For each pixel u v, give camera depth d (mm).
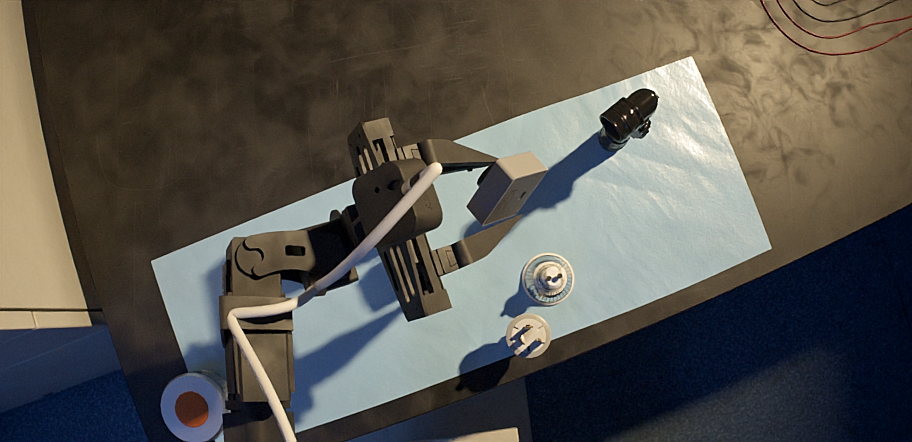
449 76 732
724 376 1484
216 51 739
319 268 505
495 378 703
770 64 731
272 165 726
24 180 684
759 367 1485
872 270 1501
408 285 544
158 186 725
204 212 722
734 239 712
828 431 1467
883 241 1507
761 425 1472
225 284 499
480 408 1473
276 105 732
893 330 1487
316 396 702
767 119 725
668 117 725
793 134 723
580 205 717
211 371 705
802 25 735
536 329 652
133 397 704
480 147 724
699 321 1497
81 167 729
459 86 731
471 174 722
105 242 720
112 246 720
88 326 733
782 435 1469
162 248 719
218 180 725
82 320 720
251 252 491
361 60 735
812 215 715
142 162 728
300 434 700
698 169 720
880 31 734
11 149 672
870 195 716
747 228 713
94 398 1493
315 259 505
